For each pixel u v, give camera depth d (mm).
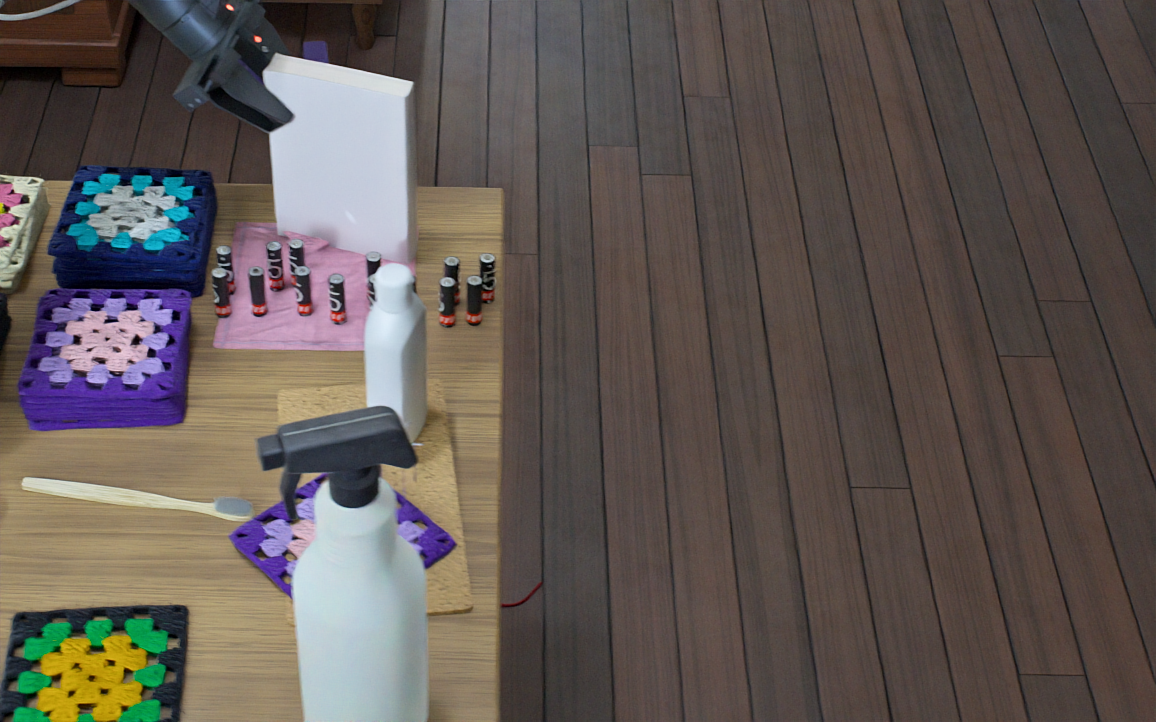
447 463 1506
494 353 1610
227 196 1769
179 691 1334
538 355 2696
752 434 2580
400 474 1497
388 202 1654
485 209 1757
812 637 2318
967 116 3143
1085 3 3407
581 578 2386
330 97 1599
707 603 2357
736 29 3334
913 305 2784
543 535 2440
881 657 2297
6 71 3218
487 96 3175
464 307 1654
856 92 3192
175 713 1320
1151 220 2939
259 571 1426
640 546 2427
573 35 3315
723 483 2511
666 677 2271
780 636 2319
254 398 1566
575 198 2968
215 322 1636
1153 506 2487
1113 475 2528
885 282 2823
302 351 1609
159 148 3058
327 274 1684
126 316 1585
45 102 3150
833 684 2265
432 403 1558
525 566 2400
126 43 3188
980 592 2375
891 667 2286
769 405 2623
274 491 1488
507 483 2508
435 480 1492
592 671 2277
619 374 2667
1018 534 2448
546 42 3298
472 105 3155
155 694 1332
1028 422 2602
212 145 3065
